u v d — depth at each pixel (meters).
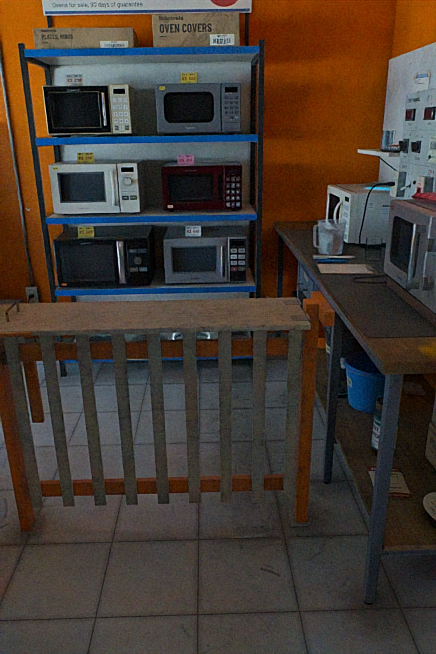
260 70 2.673
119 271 2.983
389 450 1.457
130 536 1.959
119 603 1.682
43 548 1.910
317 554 1.862
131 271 3.024
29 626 1.609
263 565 1.819
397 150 2.487
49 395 1.807
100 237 2.992
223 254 2.996
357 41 3.056
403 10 2.892
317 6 2.990
